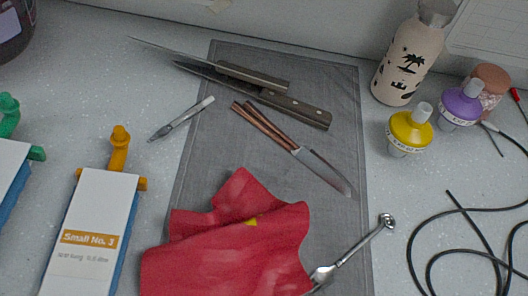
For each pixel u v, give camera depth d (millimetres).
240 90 662
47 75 636
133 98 637
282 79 671
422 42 618
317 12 715
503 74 692
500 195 642
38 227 500
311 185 596
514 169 678
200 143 608
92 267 458
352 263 537
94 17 727
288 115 666
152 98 643
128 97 637
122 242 486
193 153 596
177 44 721
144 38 717
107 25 721
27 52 656
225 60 683
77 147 572
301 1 701
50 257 464
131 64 677
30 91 614
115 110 619
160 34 729
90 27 711
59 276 447
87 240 473
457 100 658
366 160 640
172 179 567
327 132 659
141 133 602
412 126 603
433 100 743
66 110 605
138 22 738
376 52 767
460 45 738
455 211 602
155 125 615
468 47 740
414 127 603
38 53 659
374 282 528
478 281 552
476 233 595
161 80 667
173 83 668
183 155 591
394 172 635
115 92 638
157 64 686
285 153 622
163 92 654
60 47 674
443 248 573
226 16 736
